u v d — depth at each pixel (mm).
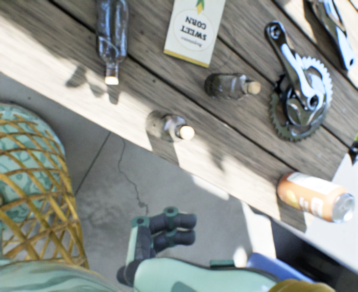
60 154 1001
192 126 533
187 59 500
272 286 158
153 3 462
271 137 619
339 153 718
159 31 474
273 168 638
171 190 1549
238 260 1848
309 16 599
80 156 1315
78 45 428
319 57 632
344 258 1444
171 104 507
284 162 655
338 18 597
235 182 601
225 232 1762
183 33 488
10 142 1025
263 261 1767
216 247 1753
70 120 1269
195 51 503
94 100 451
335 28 598
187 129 410
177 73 501
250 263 1828
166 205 1553
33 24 400
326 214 556
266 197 645
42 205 1021
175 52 488
